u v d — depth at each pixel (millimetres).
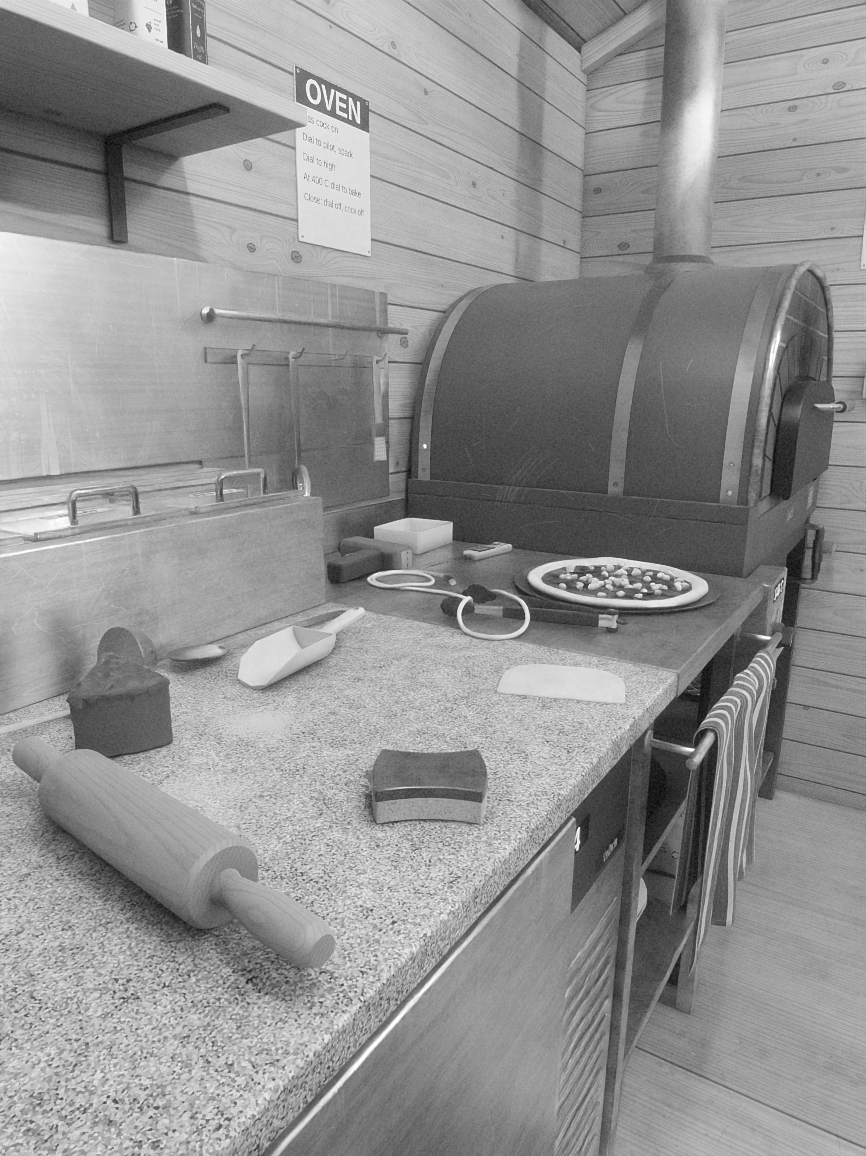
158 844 457
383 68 1490
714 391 1335
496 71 1832
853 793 2248
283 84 1284
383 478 1668
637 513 1416
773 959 1653
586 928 867
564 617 1031
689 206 1705
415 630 1024
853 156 1926
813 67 1931
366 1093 417
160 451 1178
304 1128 372
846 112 1914
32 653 772
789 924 1763
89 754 556
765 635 1335
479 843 545
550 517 1515
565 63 2123
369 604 1146
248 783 626
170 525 896
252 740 703
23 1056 363
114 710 656
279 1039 377
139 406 1135
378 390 1561
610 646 963
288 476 1422
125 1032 379
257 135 1033
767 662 1181
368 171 1491
